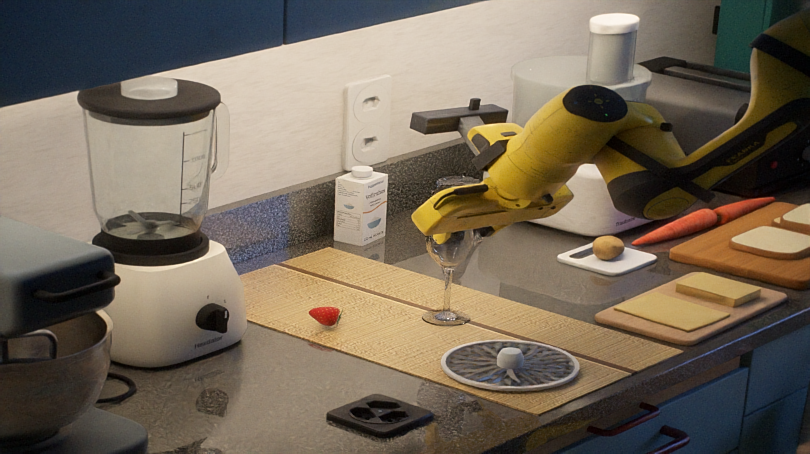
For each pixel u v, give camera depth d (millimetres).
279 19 2328
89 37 2136
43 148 2628
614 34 3000
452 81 3174
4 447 2268
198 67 2776
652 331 2711
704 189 2488
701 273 2879
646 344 2685
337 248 2998
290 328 2703
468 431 2427
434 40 3110
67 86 2137
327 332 2693
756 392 2844
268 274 2886
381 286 2854
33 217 2656
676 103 3281
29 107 2589
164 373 2560
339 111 3010
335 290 2835
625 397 2559
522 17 3244
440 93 3163
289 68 2903
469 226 2611
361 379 2560
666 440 2711
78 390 2223
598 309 2802
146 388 2517
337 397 2507
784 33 2445
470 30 3163
